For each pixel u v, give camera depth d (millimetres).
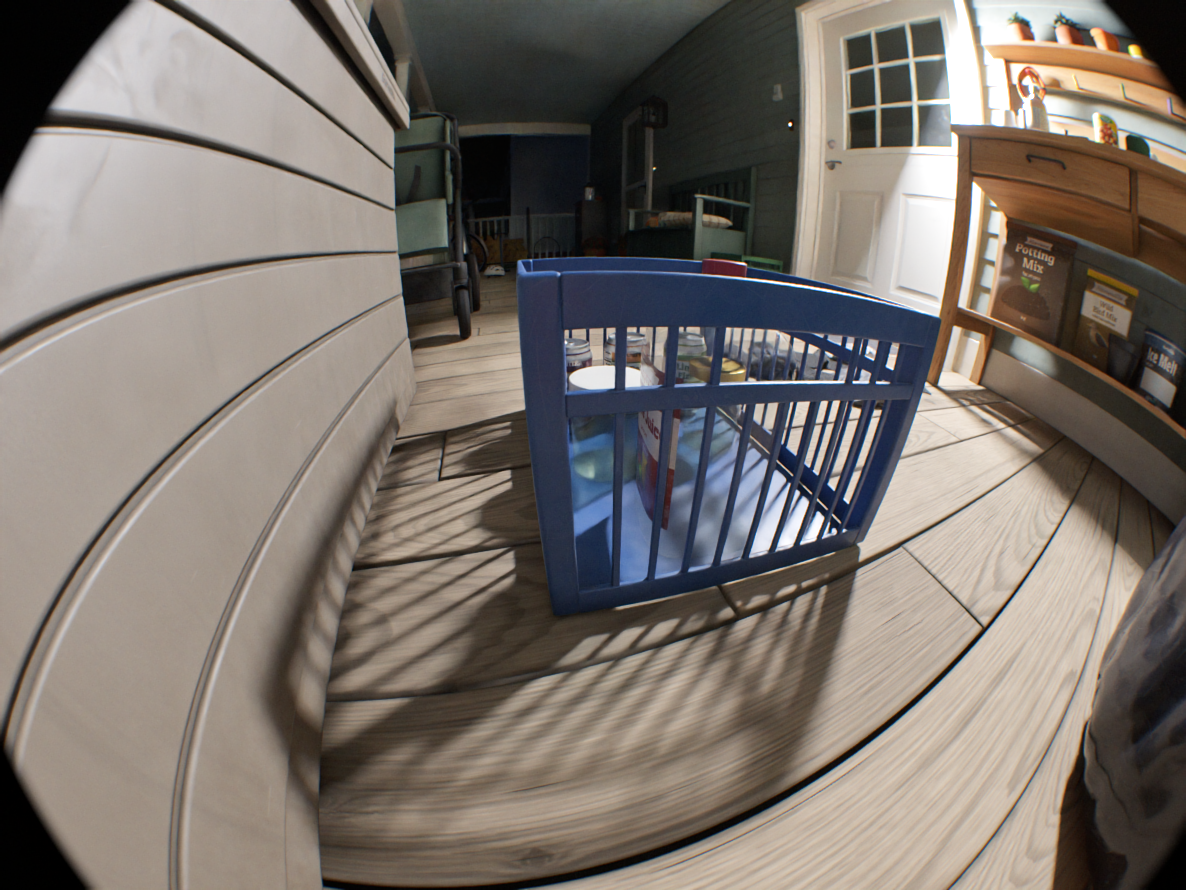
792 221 1850
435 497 410
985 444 583
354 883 101
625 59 2521
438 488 426
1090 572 251
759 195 2042
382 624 261
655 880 126
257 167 113
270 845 62
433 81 2499
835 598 294
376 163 336
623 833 151
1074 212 342
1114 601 194
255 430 156
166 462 85
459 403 645
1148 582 89
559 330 171
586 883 124
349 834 120
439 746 186
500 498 413
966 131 469
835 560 334
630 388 197
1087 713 114
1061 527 341
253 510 147
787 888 111
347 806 135
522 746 195
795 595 308
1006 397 950
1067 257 454
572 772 183
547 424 194
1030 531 344
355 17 122
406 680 224
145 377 68
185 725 57
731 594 305
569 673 243
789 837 139
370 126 284
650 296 172
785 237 1951
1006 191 515
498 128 4357
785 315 193
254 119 90
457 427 564
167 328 77
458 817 149
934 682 225
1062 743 109
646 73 2774
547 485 214
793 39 1155
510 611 287
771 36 1271
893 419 275
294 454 201
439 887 118
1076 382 639
